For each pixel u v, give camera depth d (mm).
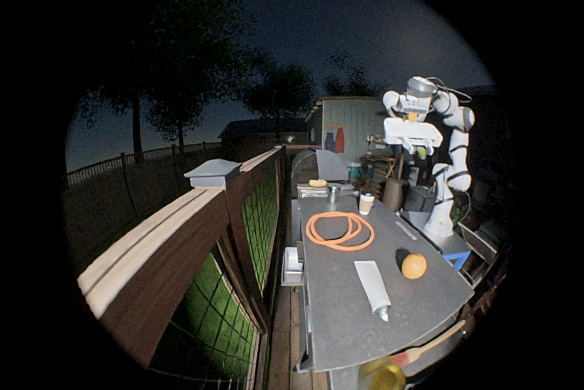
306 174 1219
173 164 4422
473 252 868
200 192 277
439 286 183
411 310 164
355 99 3198
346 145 3657
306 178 1231
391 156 3705
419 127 292
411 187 2138
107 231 1525
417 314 149
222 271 335
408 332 121
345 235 425
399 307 183
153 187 3432
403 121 341
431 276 223
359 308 210
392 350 102
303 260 421
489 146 2420
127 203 2336
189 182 5518
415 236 398
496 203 720
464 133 327
